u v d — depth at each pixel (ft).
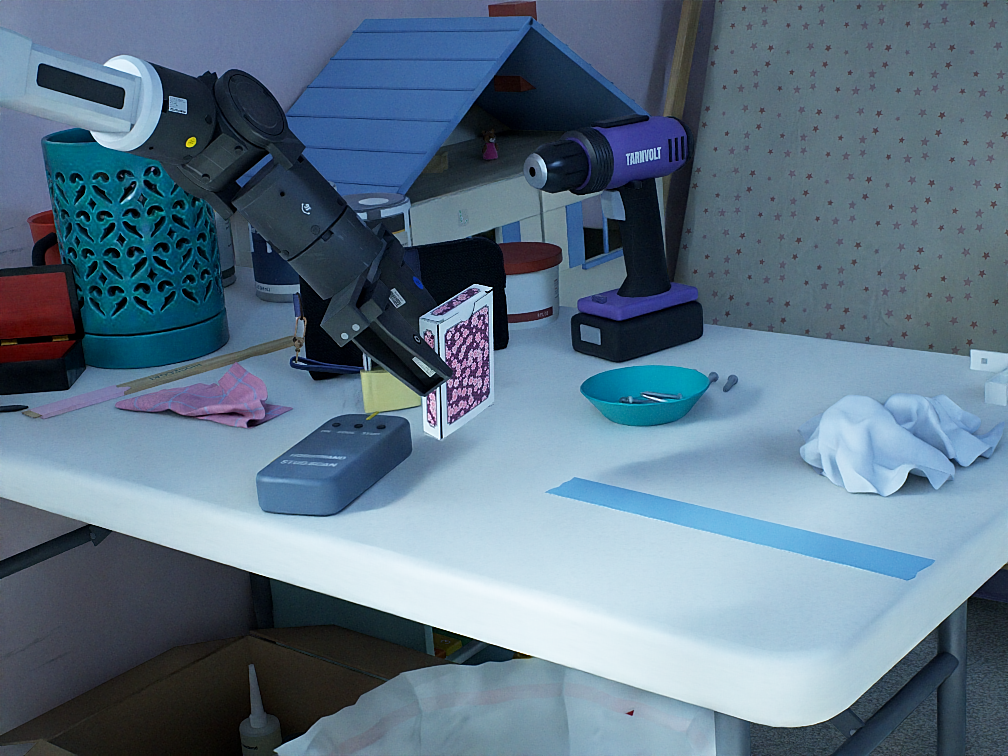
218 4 6.880
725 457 3.989
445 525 3.692
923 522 3.500
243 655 6.517
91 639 6.788
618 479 3.896
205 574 7.252
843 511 3.595
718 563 3.371
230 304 5.975
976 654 7.954
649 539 3.523
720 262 9.044
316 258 3.449
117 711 6.035
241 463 4.219
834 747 7.207
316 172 3.464
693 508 3.675
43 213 5.917
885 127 8.498
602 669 3.202
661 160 4.809
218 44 6.909
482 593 3.366
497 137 8.061
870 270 8.473
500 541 3.575
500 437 4.266
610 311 4.837
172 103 3.169
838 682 2.970
